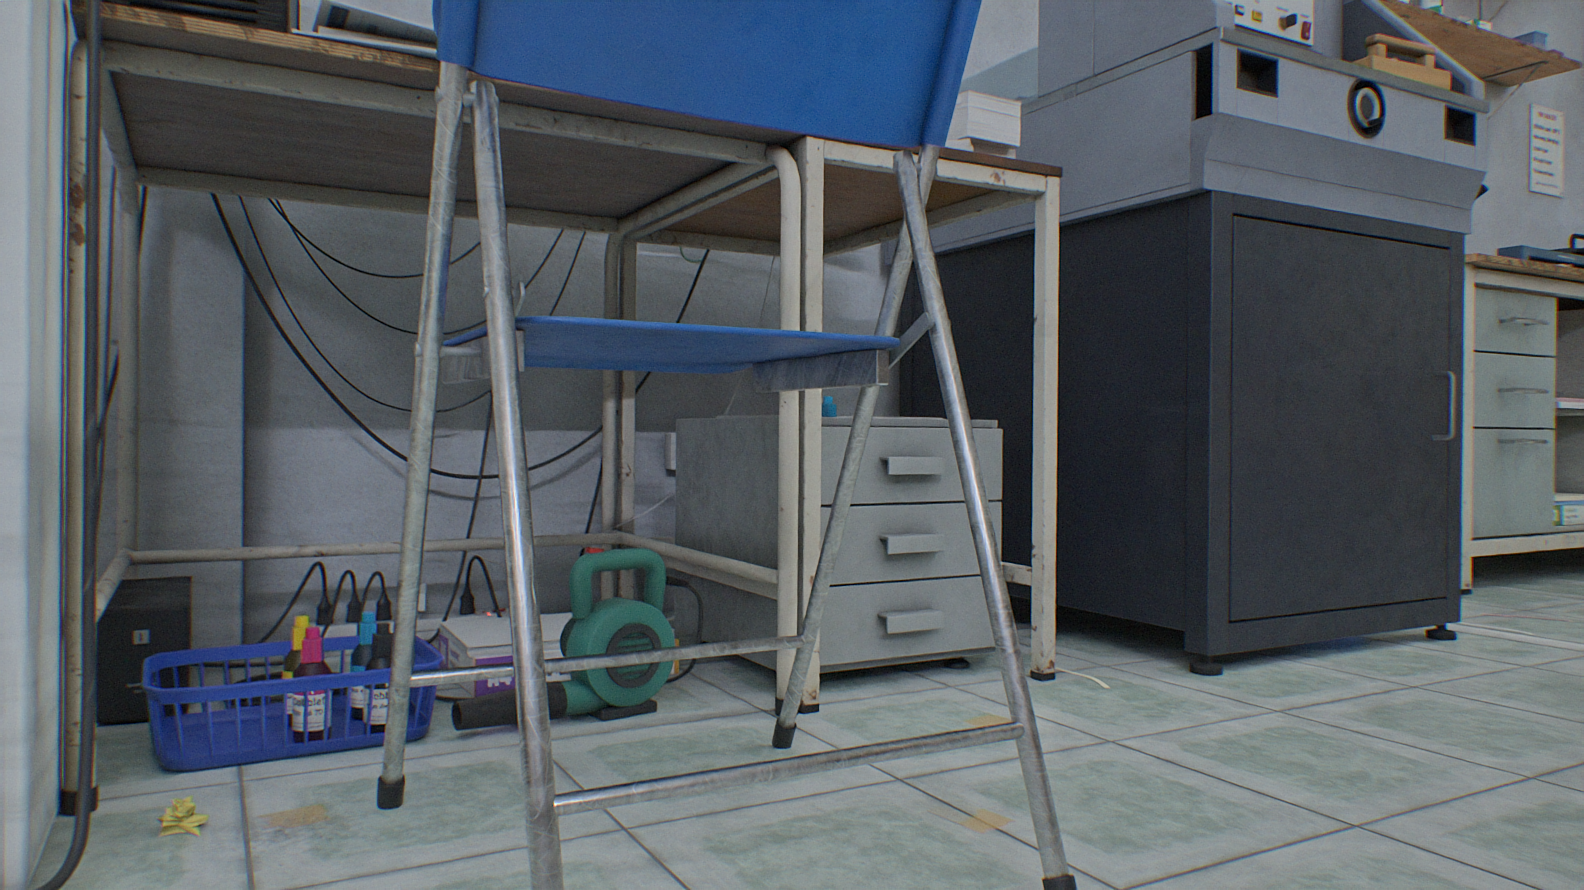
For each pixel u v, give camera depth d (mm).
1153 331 1672
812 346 916
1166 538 1647
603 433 1926
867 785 1076
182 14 1127
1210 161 1567
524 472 693
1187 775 1115
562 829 948
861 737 1245
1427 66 1859
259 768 1112
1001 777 1103
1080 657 1706
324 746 1157
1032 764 801
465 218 1757
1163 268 1655
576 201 1734
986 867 873
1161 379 1657
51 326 903
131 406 1566
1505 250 3080
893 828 958
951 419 886
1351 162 1706
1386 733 1281
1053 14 1840
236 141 1391
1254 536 1619
